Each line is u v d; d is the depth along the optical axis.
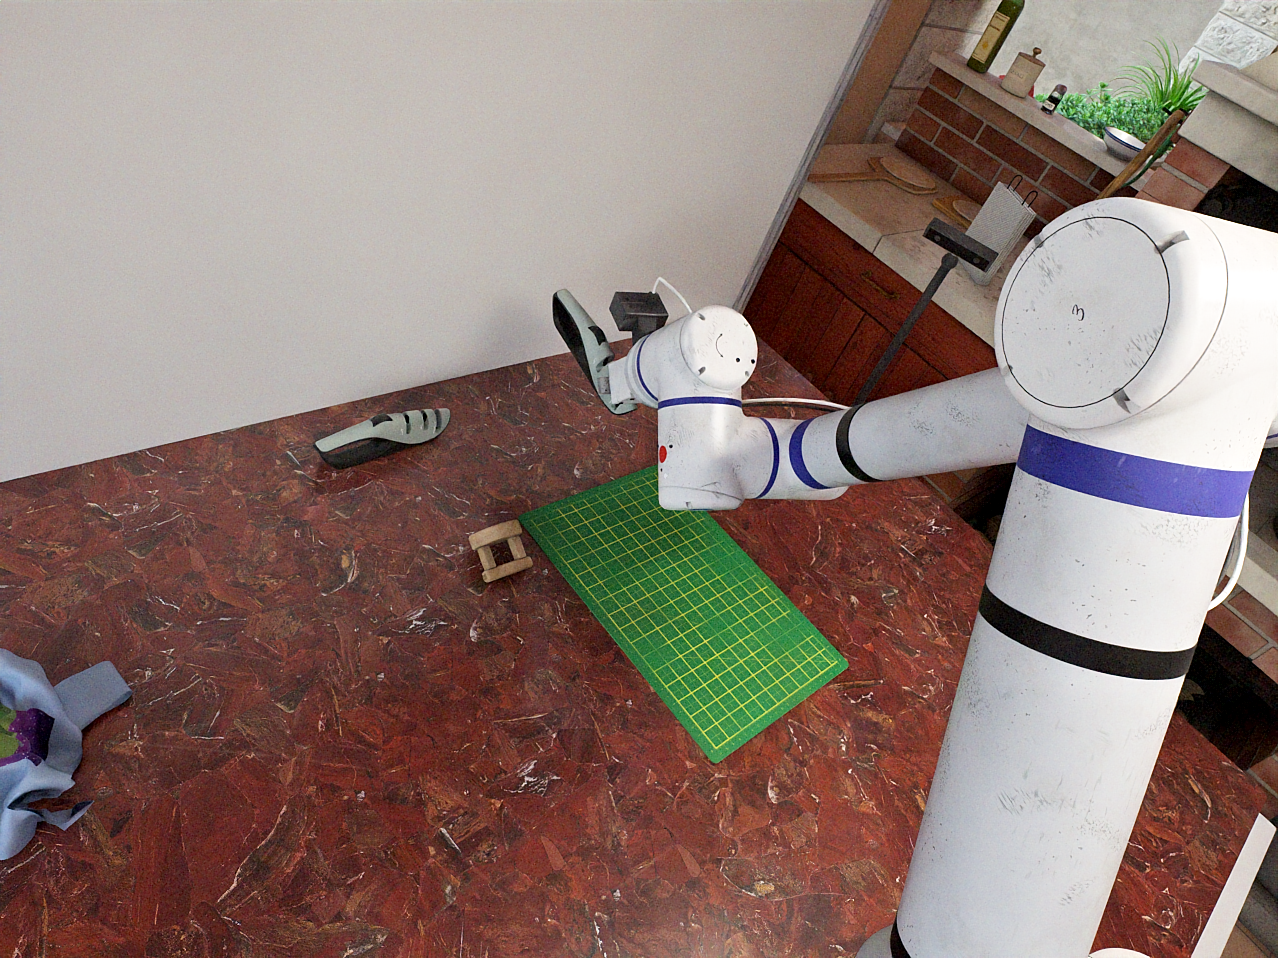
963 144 2.740
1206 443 0.415
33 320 0.884
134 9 0.747
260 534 1.058
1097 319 0.418
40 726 0.799
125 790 0.805
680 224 1.490
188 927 0.744
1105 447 0.434
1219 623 1.954
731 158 1.450
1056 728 0.466
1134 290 0.400
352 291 1.129
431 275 1.200
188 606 0.959
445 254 1.188
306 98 0.904
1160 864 1.144
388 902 0.810
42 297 0.873
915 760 1.136
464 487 1.226
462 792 0.909
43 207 0.813
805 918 0.931
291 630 0.979
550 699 1.024
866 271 2.389
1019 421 0.670
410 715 0.952
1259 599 1.852
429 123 1.023
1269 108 1.579
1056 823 0.475
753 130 1.434
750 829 0.987
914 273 2.244
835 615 1.284
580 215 1.309
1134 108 4.950
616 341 1.622
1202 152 1.729
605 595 1.164
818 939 0.919
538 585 1.142
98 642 0.896
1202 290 0.377
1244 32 5.414
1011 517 0.490
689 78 1.250
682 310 1.697
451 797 0.901
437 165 1.074
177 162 0.865
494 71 1.030
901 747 1.145
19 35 0.707
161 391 1.047
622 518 1.282
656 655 1.120
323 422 1.227
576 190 1.265
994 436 0.698
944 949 0.524
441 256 1.186
